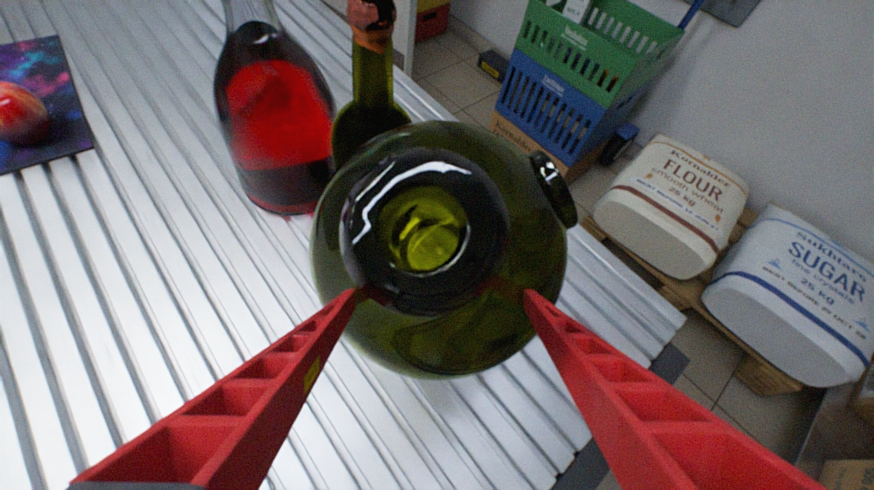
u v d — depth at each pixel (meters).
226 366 0.380
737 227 1.398
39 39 0.611
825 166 1.238
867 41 1.035
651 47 1.443
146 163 0.505
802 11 1.097
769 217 1.261
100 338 0.381
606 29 1.533
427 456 0.367
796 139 1.258
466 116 1.776
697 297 1.210
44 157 0.487
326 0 1.670
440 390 0.390
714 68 1.327
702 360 1.239
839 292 1.062
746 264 1.109
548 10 1.113
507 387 0.400
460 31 2.121
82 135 0.514
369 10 0.243
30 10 0.655
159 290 0.414
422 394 0.396
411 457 0.355
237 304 0.415
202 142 0.552
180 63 0.624
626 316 0.462
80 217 0.451
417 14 1.914
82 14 0.666
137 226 0.466
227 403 0.095
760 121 1.307
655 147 1.344
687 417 0.084
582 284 0.480
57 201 0.461
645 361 0.433
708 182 1.253
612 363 0.106
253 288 0.427
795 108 1.220
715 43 1.289
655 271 1.248
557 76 1.205
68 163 0.491
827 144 1.206
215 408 0.092
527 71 1.281
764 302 1.028
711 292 1.130
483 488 0.348
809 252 1.132
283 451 0.346
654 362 0.437
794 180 1.320
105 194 0.472
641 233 1.199
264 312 0.414
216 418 0.081
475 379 0.412
